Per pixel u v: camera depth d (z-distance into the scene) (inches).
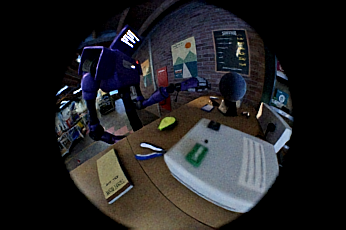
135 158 7.59
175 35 27.59
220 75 26.79
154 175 5.78
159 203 3.13
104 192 2.22
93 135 11.45
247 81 18.16
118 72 12.70
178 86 22.80
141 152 8.52
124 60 14.14
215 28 12.68
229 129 4.35
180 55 35.13
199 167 2.56
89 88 6.95
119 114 120.82
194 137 4.28
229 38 12.23
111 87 13.84
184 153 3.36
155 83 67.72
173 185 4.81
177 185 4.79
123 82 15.85
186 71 38.96
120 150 8.52
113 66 10.55
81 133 53.47
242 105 19.92
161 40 36.00
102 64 6.38
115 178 4.25
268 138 4.85
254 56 9.53
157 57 48.77
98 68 5.99
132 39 12.09
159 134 11.71
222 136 3.93
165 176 5.71
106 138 14.73
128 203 2.48
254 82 15.60
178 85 22.97
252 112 14.52
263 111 8.34
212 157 2.86
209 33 16.54
